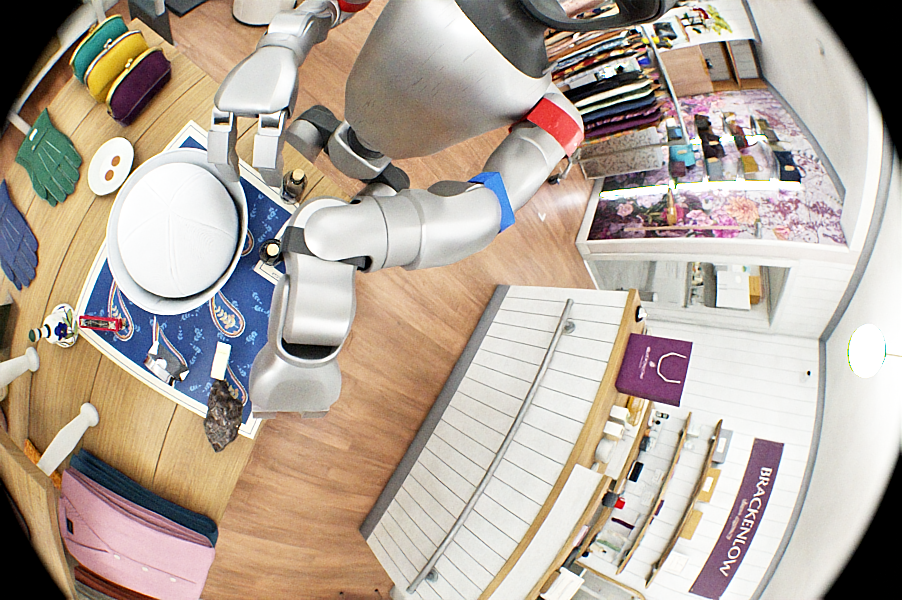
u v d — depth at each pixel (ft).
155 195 0.606
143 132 0.698
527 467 3.349
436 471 4.266
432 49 0.674
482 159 5.484
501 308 5.568
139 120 0.655
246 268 1.214
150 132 0.728
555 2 0.499
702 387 6.313
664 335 8.228
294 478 3.659
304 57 0.638
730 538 3.018
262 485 3.316
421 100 0.880
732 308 10.223
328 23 0.665
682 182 6.143
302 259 0.516
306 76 3.136
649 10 0.287
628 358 3.414
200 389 1.081
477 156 5.393
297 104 3.175
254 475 3.248
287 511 3.547
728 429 4.645
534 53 0.683
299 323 0.501
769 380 4.525
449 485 3.937
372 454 4.535
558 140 0.860
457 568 2.898
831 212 1.884
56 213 0.391
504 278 6.172
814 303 3.031
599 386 3.345
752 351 5.394
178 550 0.641
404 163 4.418
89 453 0.526
